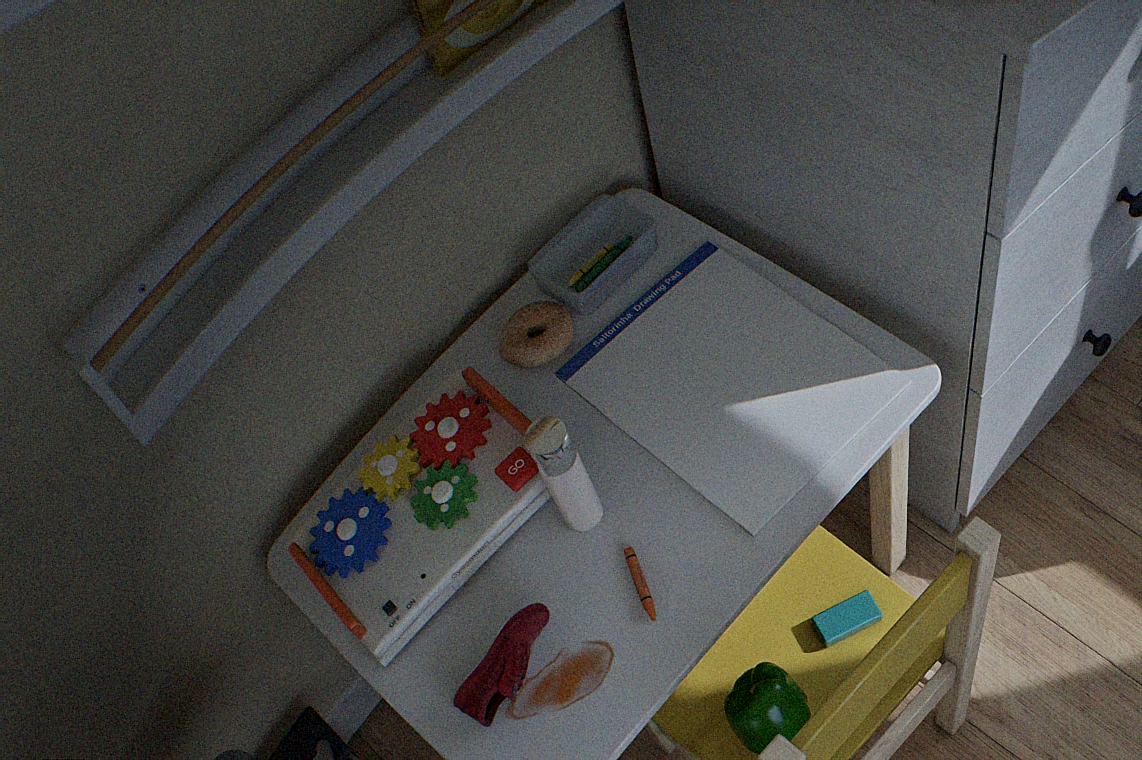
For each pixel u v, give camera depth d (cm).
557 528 110.4
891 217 108.1
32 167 56.9
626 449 113.5
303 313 95.4
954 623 118.2
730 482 112.1
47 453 71.9
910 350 118.6
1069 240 116.8
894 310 122.6
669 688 105.8
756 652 127.3
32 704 83.9
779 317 118.7
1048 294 122.9
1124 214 127.0
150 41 58.6
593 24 102.8
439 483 105.2
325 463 113.1
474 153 102.5
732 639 127.7
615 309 119.2
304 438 107.3
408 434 108.9
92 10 54.4
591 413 114.8
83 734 93.9
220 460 96.3
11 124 54.4
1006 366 127.0
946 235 105.2
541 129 108.9
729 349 117.2
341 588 103.2
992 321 113.3
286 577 107.5
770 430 114.1
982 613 116.5
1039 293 120.1
